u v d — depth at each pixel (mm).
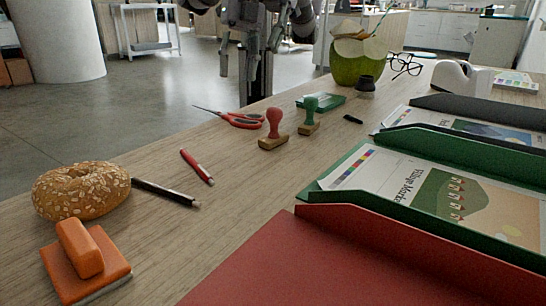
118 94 3709
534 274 268
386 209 365
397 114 753
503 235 381
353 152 570
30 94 3614
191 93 3828
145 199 432
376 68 941
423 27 6984
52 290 300
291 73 4915
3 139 2559
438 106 786
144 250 349
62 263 308
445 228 331
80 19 3942
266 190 460
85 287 284
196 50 6498
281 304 289
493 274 287
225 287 304
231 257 338
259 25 674
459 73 889
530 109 686
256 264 330
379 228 339
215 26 7601
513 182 493
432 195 453
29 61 3952
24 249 345
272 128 576
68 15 3814
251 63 692
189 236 370
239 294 297
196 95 3762
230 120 676
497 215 416
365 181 481
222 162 531
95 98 3553
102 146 2498
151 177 483
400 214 356
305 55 6348
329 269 327
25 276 313
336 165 525
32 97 3521
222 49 662
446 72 926
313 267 329
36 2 3608
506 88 1000
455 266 306
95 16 5083
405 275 323
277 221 393
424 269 326
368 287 309
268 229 379
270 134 582
